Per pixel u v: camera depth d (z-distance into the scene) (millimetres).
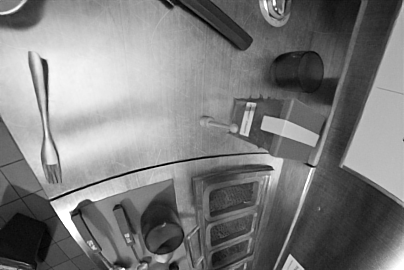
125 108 158
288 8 122
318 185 383
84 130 142
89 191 201
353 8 109
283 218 515
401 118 165
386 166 225
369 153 241
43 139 109
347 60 174
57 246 794
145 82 148
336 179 335
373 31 120
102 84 118
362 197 300
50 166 136
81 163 167
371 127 214
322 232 429
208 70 178
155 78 151
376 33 119
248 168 374
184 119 222
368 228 312
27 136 95
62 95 96
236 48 165
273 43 177
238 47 165
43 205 599
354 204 322
